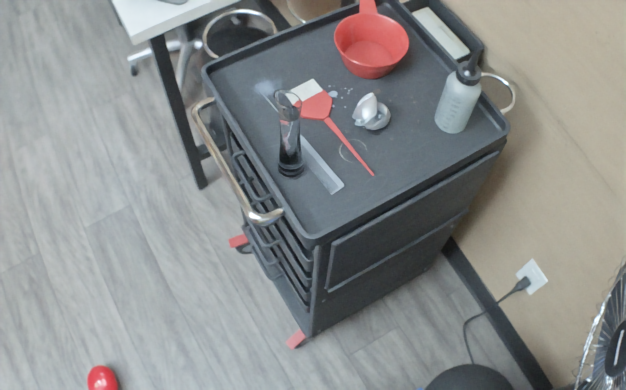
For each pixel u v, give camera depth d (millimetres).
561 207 1057
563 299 1185
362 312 1607
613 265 963
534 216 1165
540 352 1391
